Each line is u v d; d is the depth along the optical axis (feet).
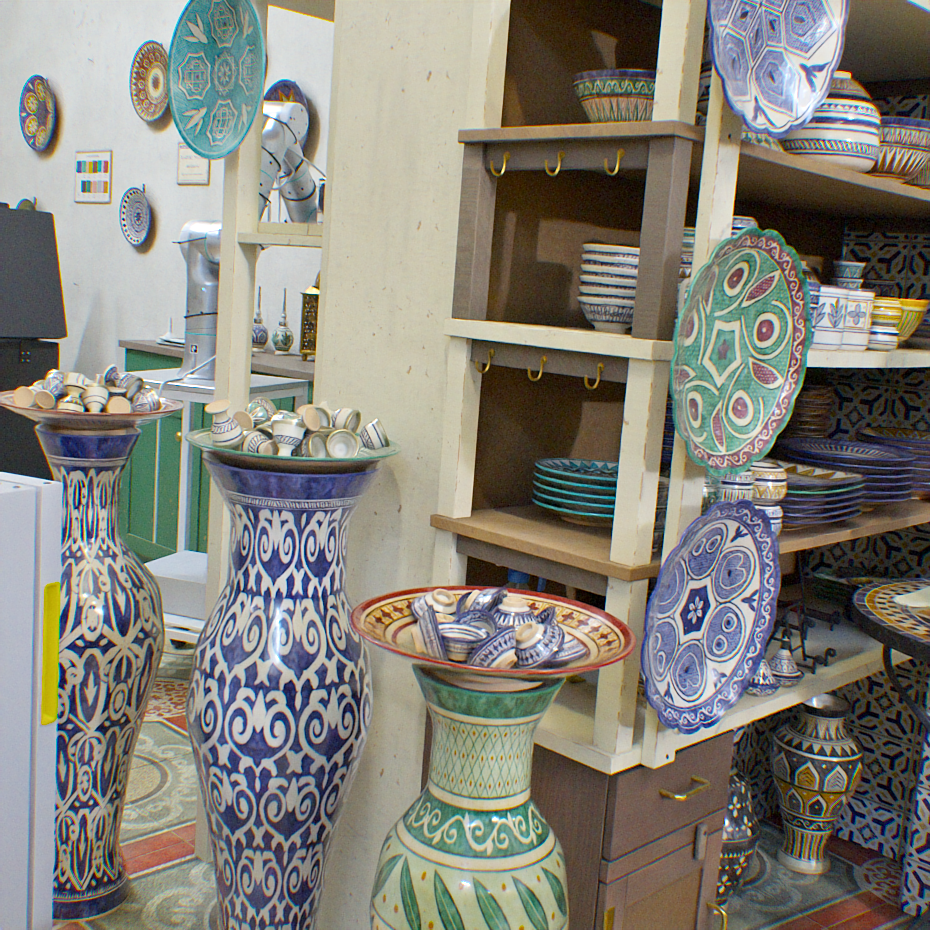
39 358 16.252
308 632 5.683
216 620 5.809
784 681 6.356
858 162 6.030
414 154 5.983
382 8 6.085
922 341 7.243
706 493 5.473
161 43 16.045
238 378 7.334
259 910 5.941
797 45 5.067
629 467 5.118
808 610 7.883
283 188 11.424
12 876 5.454
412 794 6.270
